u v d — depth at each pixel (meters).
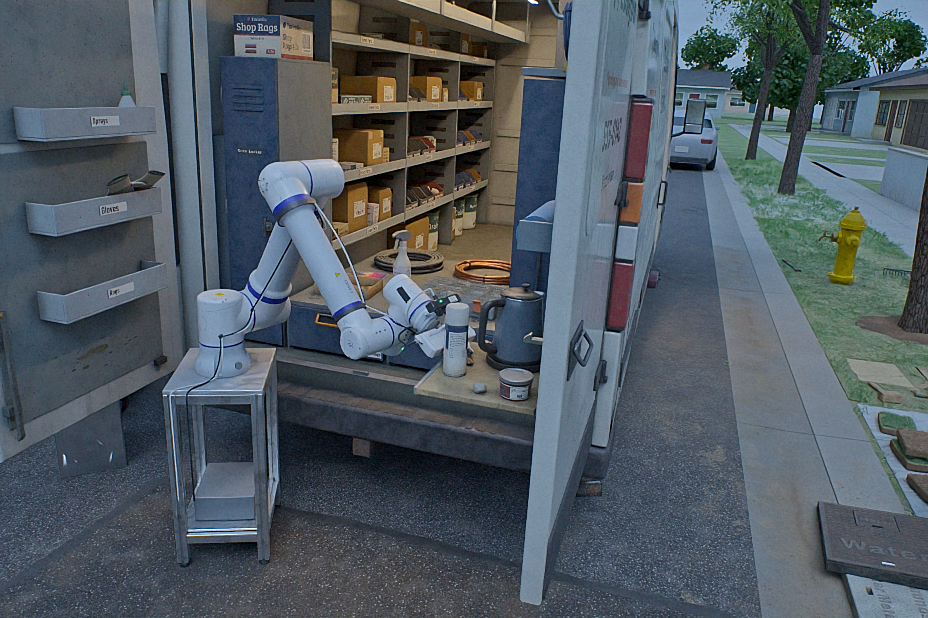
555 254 1.531
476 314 3.054
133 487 3.086
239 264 3.197
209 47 2.993
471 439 2.760
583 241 1.596
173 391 2.380
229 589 2.502
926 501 3.266
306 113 3.168
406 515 2.991
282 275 2.501
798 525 3.053
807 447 3.748
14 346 2.284
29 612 2.339
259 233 3.120
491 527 2.938
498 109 6.156
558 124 2.609
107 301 2.491
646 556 2.798
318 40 3.295
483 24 4.536
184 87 2.871
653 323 5.671
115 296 2.524
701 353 5.058
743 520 3.067
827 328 5.763
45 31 2.233
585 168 1.468
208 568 2.603
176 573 2.567
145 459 3.314
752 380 4.619
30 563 2.573
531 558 1.760
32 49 2.197
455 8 3.985
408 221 4.782
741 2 12.136
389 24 4.180
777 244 9.071
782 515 3.121
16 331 2.284
